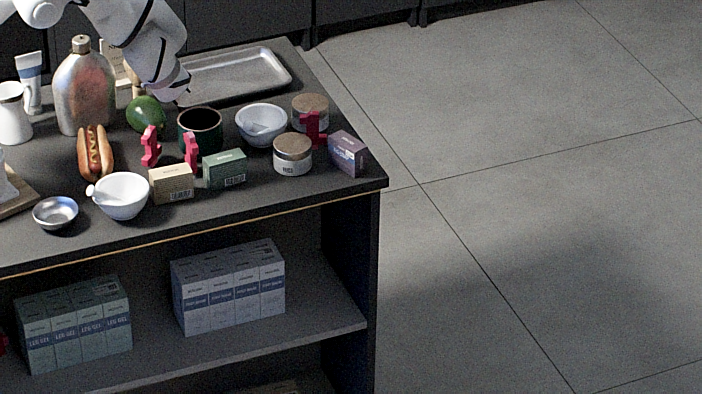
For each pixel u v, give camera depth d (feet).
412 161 14.378
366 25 16.220
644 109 15.142
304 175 9.715
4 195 9.388
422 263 13.203
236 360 10.164
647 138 14.744
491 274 13.099
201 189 9.583
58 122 10.014
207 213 9.392
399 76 15.531
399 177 14.177
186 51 15.477
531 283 13.011
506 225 13.636
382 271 13.111
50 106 10.295
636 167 14.362
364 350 10.620
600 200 13.947
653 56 15.940
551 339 12.455
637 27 16.404
